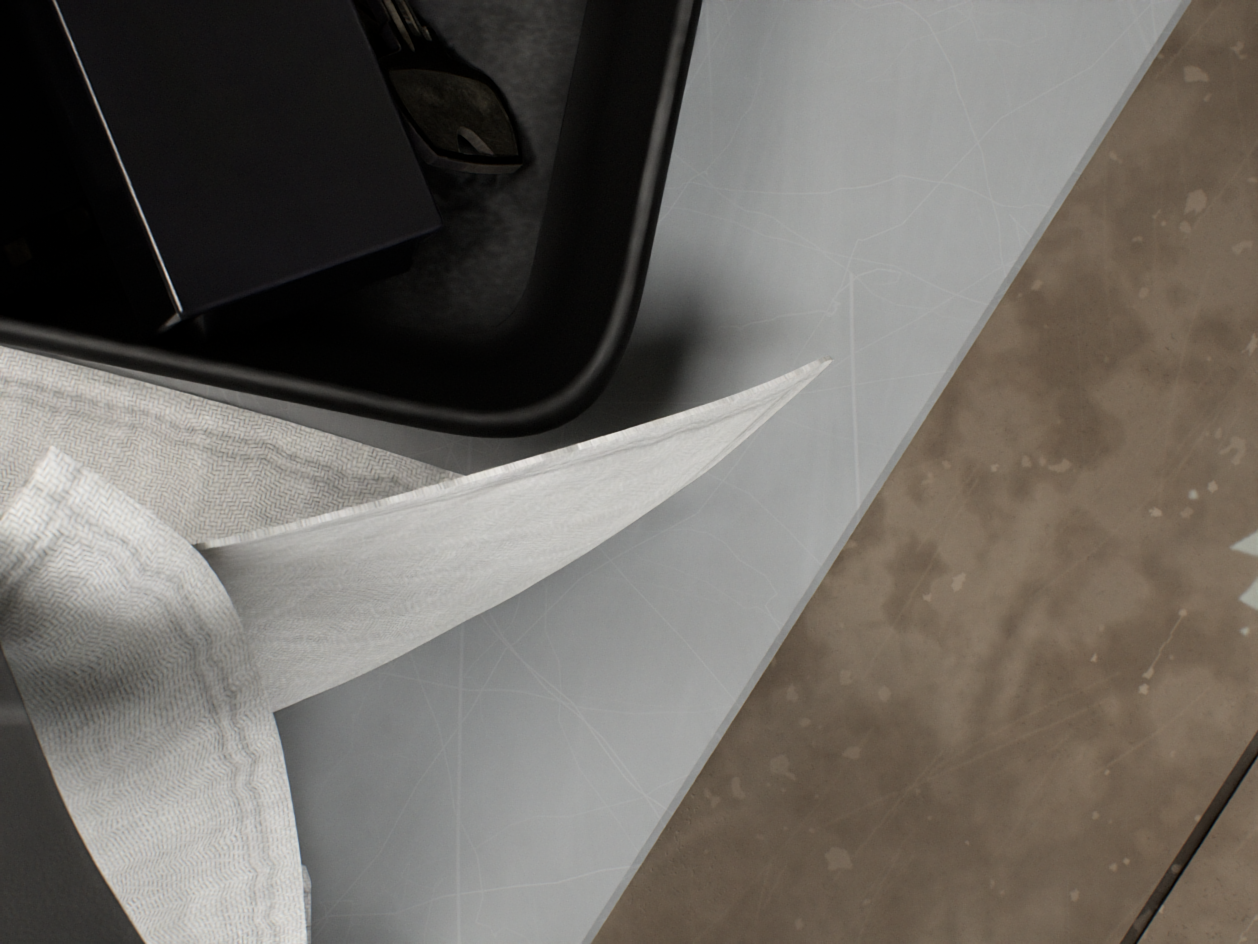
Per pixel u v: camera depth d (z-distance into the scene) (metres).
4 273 0.446
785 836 1.231
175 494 0.499
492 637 0.501
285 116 0.457
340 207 0.458
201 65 0.452
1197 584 1.243
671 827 1.229
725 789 1.231
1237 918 1.237
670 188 0.506
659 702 0.502
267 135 0.455
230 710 0.385
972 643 1.238
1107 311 1.248
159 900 0.427
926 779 1.234
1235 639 1.243
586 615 0.502
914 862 1.233
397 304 0.493
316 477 0.500
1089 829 1.236
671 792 0.501
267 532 0.368
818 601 1.236
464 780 0.500
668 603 0.503
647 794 0.501
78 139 0.453
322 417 0.502
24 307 0.464
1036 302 1.246
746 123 0.507
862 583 1.237
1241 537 1.245
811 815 1.232
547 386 0.464
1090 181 1.250
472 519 0.425
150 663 0.355
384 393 0.458
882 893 1.231
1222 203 1.252
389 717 0.500
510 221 0.495
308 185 0.456
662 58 0.464
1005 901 1.233
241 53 0.455
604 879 0.500
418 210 0.464
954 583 1.239
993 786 1.235
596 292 0.469
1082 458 1.244
